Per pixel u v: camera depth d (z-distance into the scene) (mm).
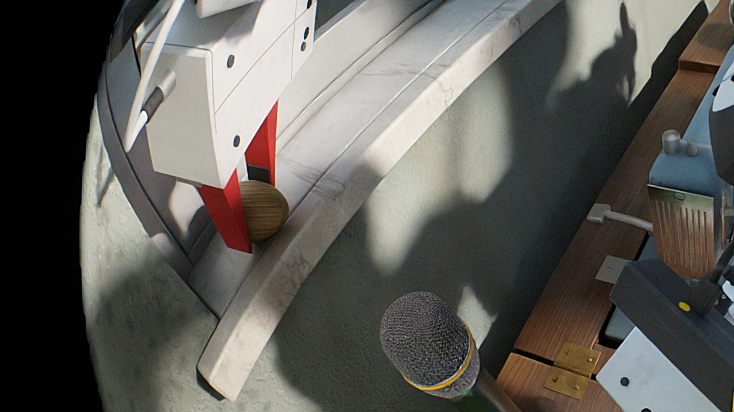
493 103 495
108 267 111
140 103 81
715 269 253
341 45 371
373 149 321
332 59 365
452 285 491
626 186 685
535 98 570
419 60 395
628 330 538
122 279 127
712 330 253
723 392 240
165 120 124
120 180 151
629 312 269
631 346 330
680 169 389
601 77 721
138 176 176
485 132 494
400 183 390
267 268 247
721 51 872
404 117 345
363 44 398
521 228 605
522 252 619
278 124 323
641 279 264
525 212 607
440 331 256
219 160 154
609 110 775
